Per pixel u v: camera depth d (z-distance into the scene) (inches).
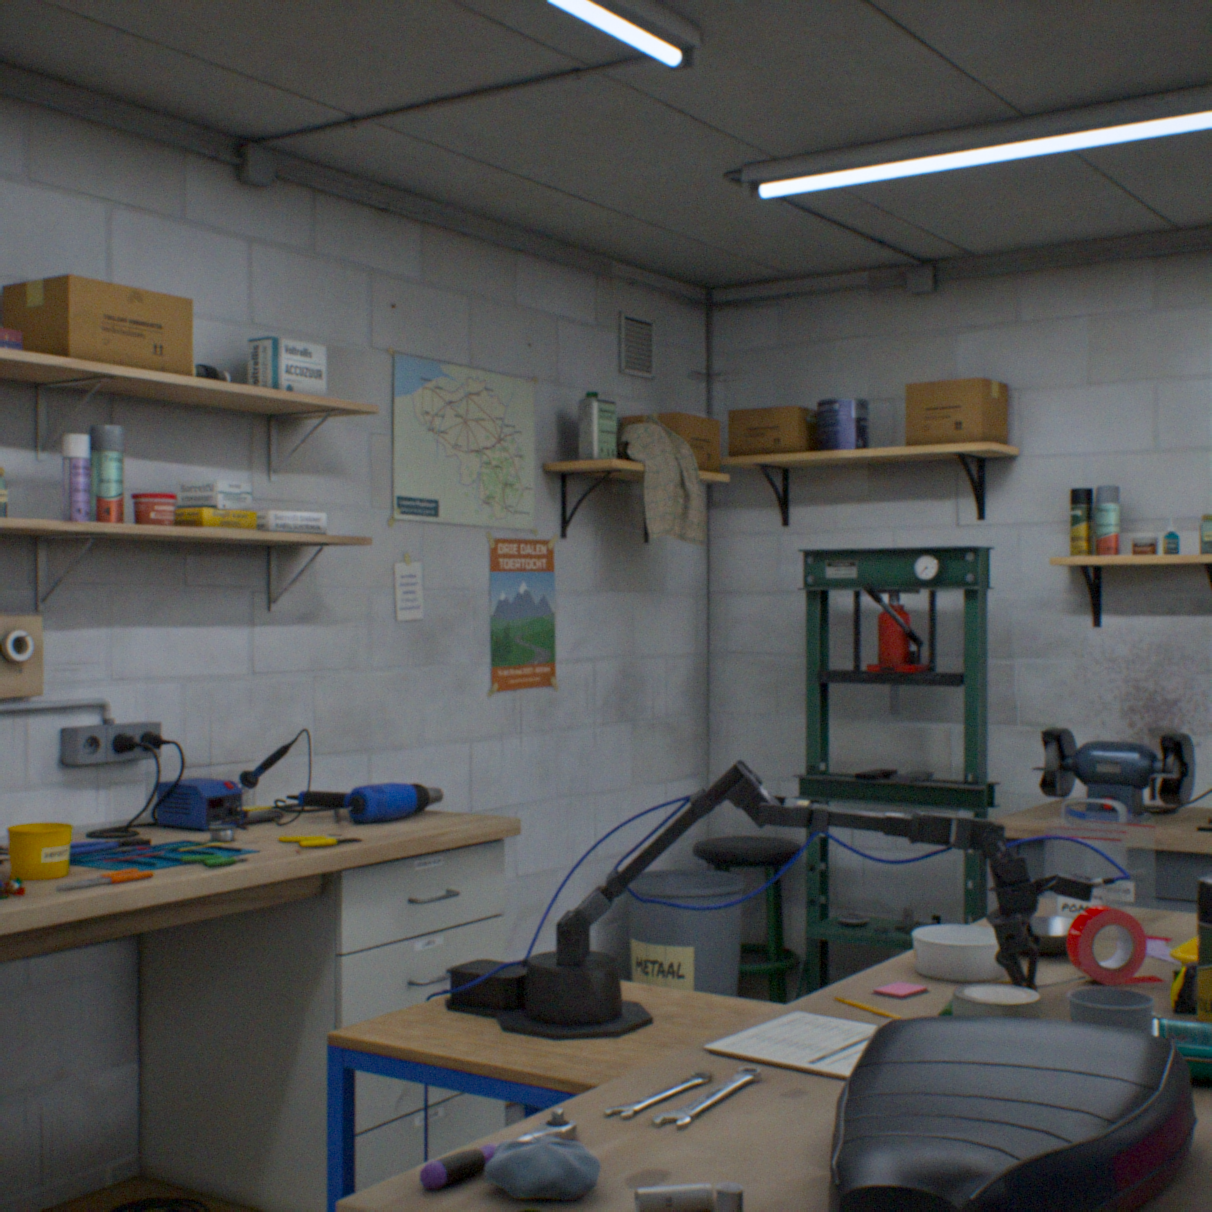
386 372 161.56
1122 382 184.12
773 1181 58.07
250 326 146.41
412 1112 130.36
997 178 158.88
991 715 192.59
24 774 126.63
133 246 135.42
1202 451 179.27
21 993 126.40
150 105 135.69
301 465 151.68
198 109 136.78
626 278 195.93
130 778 135.20
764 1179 58.28
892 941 181.32
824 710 192.81
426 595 166.66
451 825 135.03
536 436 182.38
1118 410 184.33
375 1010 126.25
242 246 145.57
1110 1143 53.36
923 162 144.31
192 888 109.10
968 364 194.15
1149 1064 59.32
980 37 119.52
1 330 115.91
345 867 121.45
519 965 90.81
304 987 125.16
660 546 204.24
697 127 141.95
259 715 147.26
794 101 134.65
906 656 185.27
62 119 129.48
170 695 138.70
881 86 130.78
